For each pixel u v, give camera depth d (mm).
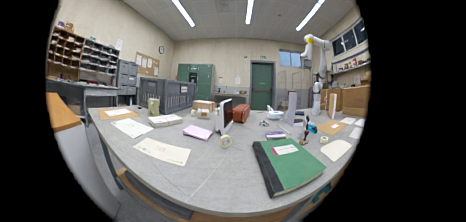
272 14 2334
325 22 1423
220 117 549
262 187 145
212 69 3945
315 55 2705
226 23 3288
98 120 306
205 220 223
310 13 1524
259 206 85
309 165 119
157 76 3915
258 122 723
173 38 4733
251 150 351
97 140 722
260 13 2452
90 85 1026
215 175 222
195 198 132
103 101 1628
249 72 3964
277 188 108
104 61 1665
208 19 3158
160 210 237
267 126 615
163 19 3135
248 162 274
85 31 948
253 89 4035
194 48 4707
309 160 140
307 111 817
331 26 1335
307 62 551
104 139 216
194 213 280
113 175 317
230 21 3141
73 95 706
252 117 877
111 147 199
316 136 276
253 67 4132
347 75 811
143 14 2703
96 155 460
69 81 526
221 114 521
